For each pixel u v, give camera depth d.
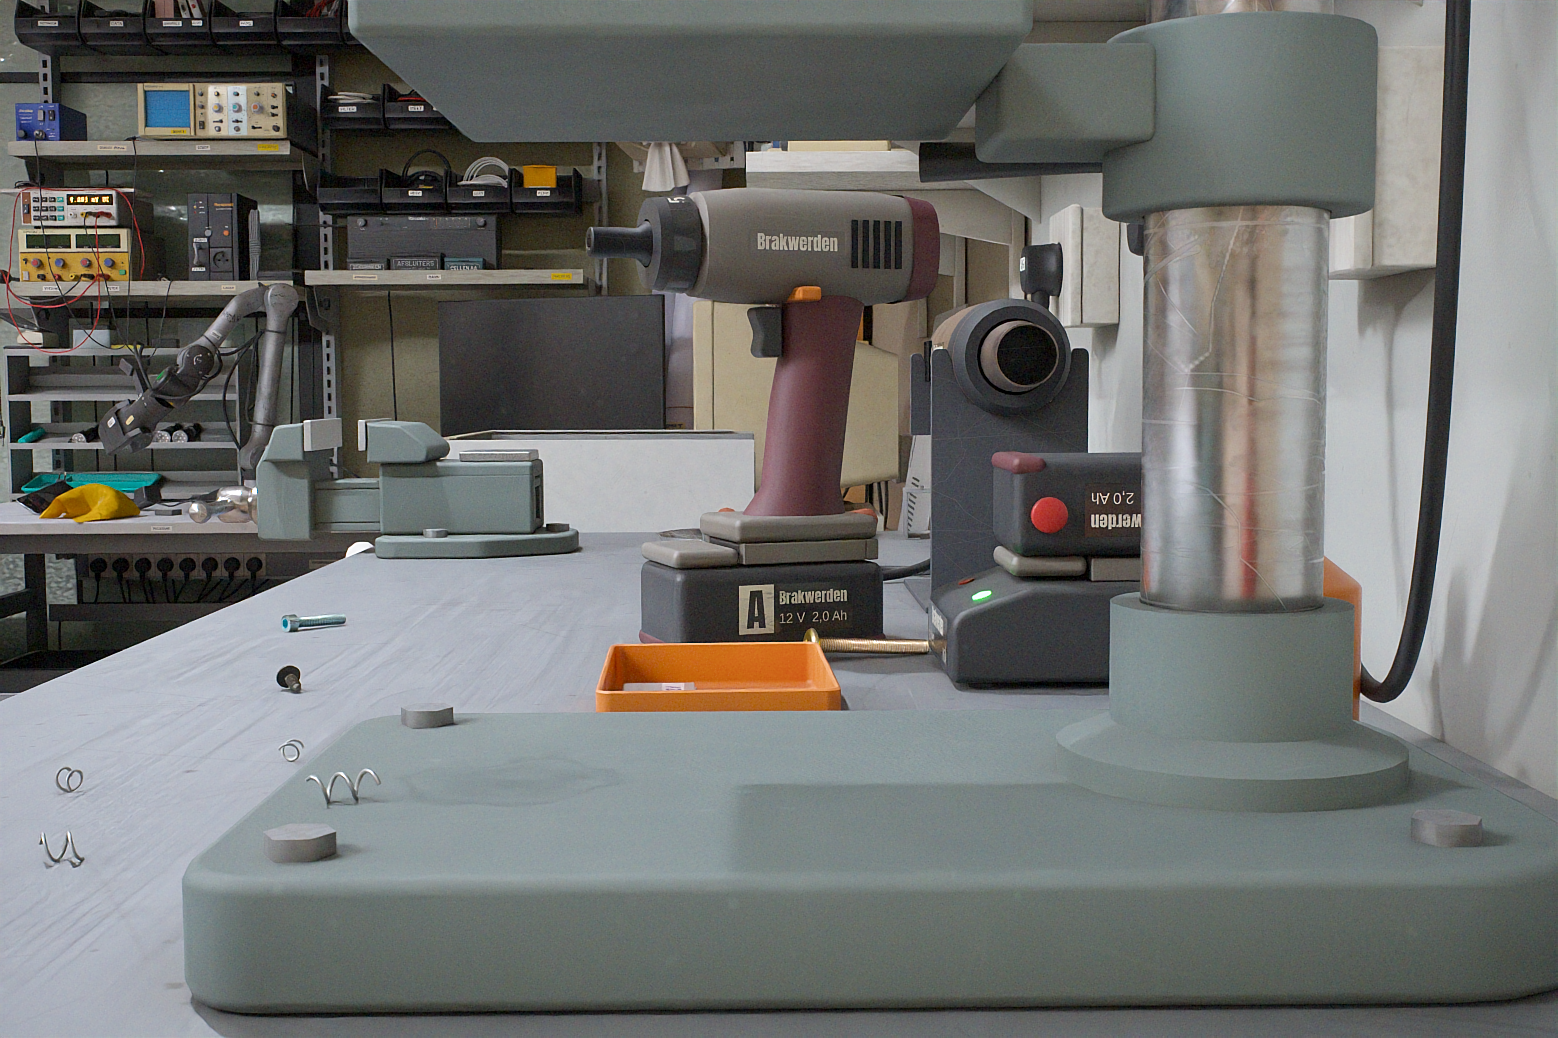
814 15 0.367
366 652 0.877
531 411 4.067
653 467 2.099
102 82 4.388
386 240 4.136
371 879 0.366
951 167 0.507
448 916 0.364
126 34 4.118
